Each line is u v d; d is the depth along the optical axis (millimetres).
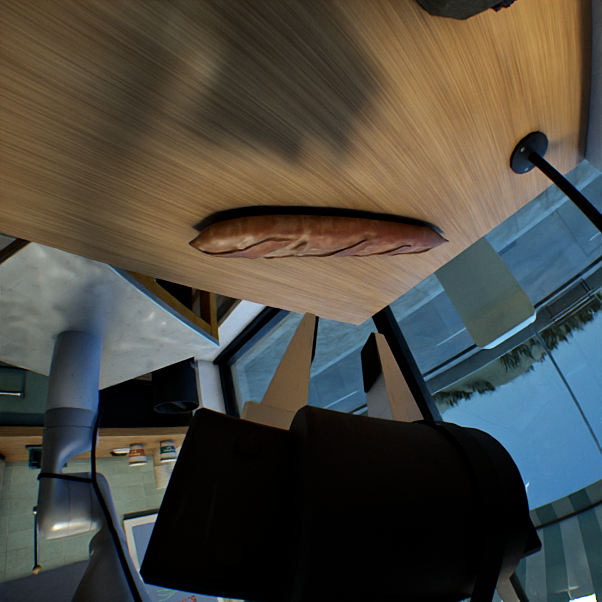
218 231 210
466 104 227
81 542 483
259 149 192
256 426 57
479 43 173
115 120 114
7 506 350
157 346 441
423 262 452
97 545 152
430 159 273
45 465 169
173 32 95
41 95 73
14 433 327
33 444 401
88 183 131
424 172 286
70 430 219
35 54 58
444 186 317
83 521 170
